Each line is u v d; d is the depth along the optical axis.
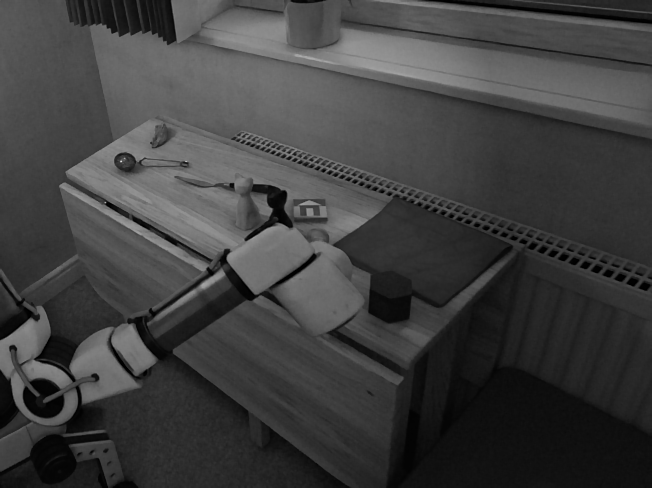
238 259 0.730
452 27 1.151
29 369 0.820
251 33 1.402
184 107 1.717
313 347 0.986
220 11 1.545
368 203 1.143
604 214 0.976
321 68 1.233
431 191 1.209
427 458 1.019
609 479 0.928
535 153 1.016
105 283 1.573
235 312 1.128
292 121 1.416
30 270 2.121
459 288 0.939
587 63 0.987
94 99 2.018
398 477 1.136
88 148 2.077
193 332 0.771
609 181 0.948
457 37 1.199
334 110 1.305
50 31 1.835
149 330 0.787
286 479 1.483
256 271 0.722
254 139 1.484
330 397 1.014
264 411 1.219
